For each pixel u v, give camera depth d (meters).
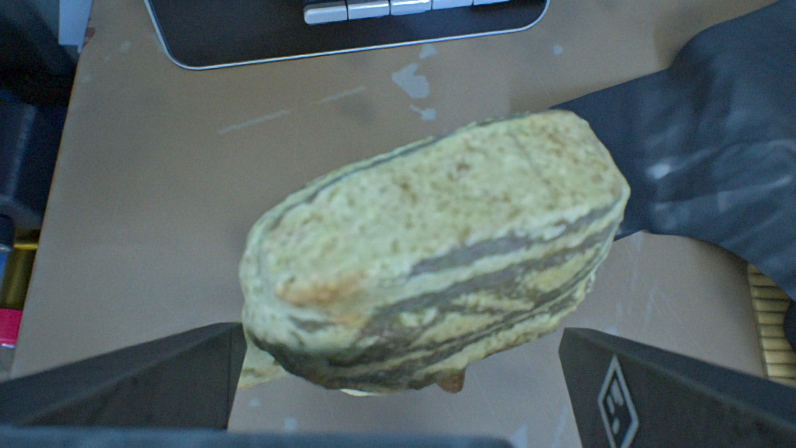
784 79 0.260
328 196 0.098
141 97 0.278
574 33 0.300
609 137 0.270
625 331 0.252
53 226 0.256
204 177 0.266
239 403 0.236
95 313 0.245
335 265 0.094
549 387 0.243
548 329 0.137
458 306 0.108
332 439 0.057
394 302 0.101
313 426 0.235
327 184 0.104
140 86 0.279
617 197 0.108
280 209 0.110
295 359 0.114
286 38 0.274
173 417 0.110
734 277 0.262
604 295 0.257
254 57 0.280
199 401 0.124
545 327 0.136
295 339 0.107
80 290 0.248
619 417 0.118
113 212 0.259
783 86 0.258
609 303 0.256
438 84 0.287
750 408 0.075
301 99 0.281
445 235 0.094
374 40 0.284
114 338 0.242
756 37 0.272
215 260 0.254
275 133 0.275
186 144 0.271
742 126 0.257
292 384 0.239
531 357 0.247
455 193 0.098
